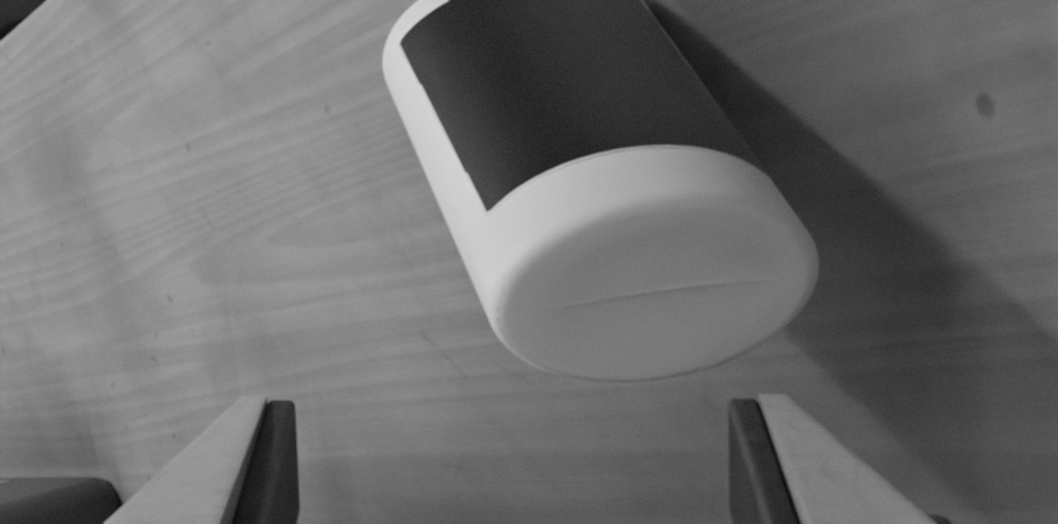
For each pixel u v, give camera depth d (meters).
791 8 0.309
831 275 0.318
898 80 0.292
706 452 0.365
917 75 0.288
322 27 0.463
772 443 0.153
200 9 0.528
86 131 0.644
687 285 0.281
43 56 0.664
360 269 0.481
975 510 0.302
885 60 0.293
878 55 0.294
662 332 0.283
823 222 0.316
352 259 0.483
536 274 0.278
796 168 0.319
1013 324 0.284
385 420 0.491
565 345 0.282
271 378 0.554
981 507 0.300
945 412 0.302
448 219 0.302
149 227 0.613
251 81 0.510
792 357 0.333
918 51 0.286
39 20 0.657
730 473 0.161
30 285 0.757
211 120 0.542
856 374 0.319
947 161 0.287
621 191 0.278
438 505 0.477
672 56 0.316
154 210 0.605
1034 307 0.279
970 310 0.291
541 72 0.308
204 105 0.544
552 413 0.413
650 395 0.377
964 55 0.278
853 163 0.306
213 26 0.523
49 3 0.644
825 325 0.323
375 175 0.459
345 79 0.460
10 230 0.762
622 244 0.277
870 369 0.315
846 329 0.318
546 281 0.278
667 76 0.307
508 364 0.425
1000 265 0.283
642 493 0.389
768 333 0.283
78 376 0.731
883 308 0.309
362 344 0.491
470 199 0.295
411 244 0.452
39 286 0.746
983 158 0.280
